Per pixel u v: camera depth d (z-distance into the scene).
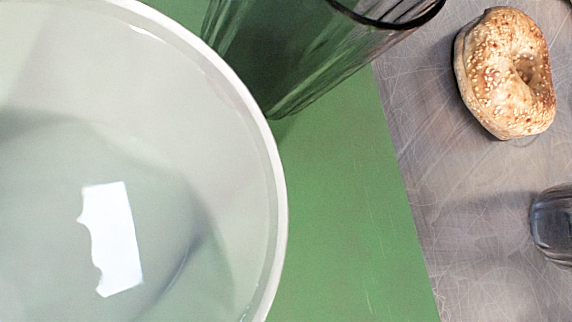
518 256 0.264
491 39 0.245
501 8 0.260
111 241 0.155
